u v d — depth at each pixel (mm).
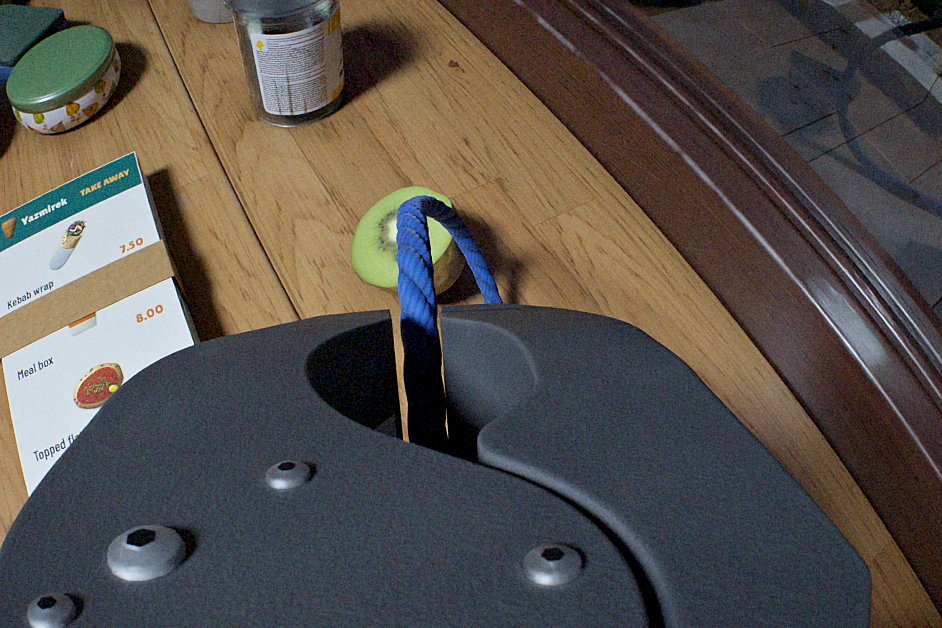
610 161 384
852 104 1759
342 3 464
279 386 71
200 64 425
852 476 302
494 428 60
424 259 149
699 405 61
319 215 362
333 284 340
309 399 68
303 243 352
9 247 309
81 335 287
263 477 53
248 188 369
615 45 365
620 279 351
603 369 71
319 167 379
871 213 1531
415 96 413
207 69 422
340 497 50
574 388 67
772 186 312
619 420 60
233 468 55
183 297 328
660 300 346
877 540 283
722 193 316
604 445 56
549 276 350
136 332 289
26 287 298
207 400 68
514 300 341
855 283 286
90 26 393
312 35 341
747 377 326
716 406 61
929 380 261
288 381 73
